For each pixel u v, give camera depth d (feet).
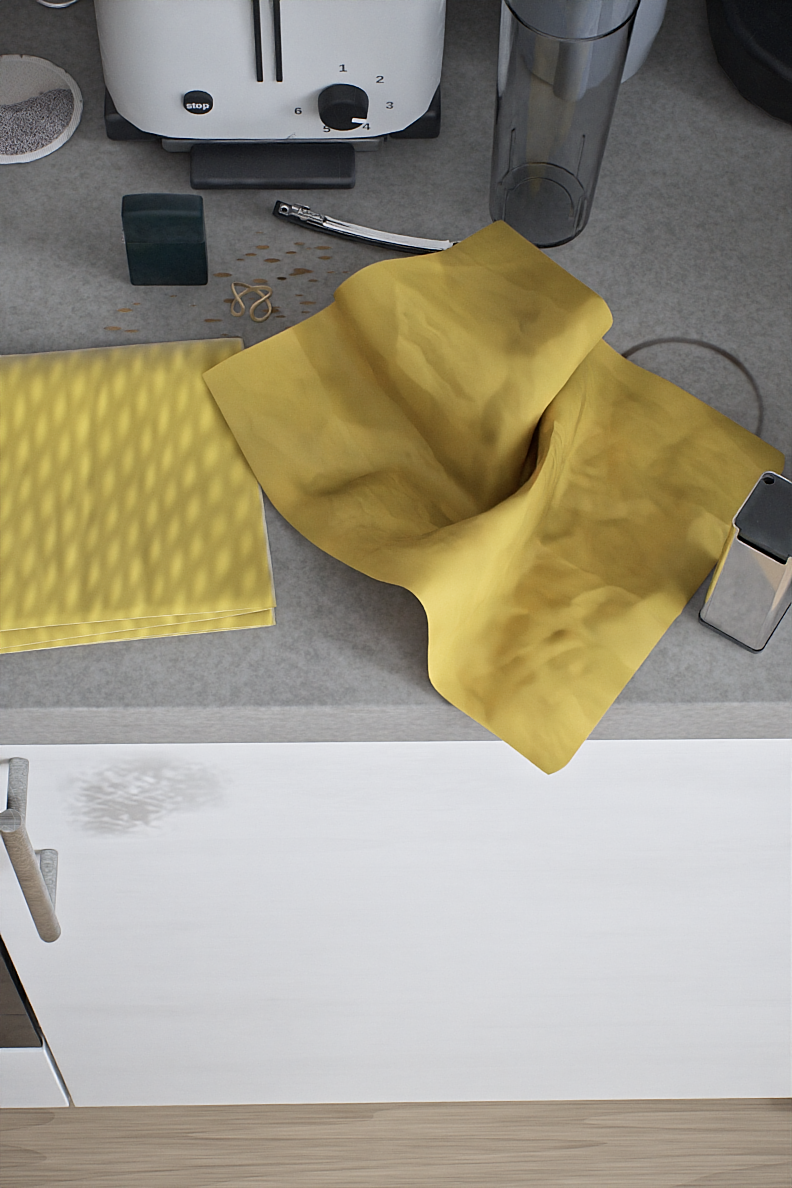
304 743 3.365
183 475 3.219
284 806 3.606
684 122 3.561
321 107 3.320
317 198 3.475
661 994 4.649
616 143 3.539
